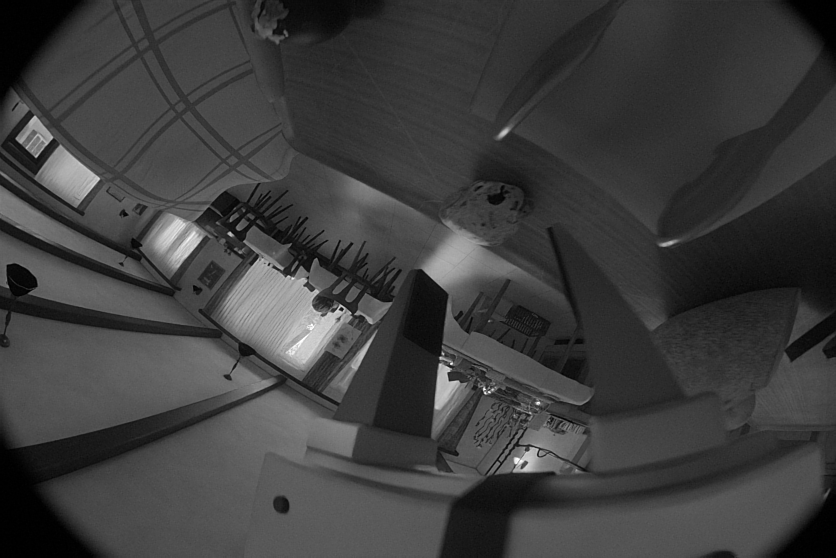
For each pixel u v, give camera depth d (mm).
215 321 4151
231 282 4467
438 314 104
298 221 3467
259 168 153
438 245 2249
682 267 106
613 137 70
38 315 664
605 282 57
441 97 95
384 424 64
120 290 2471
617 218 108
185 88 85
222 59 90
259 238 3055
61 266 1353
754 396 121
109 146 62
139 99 63
